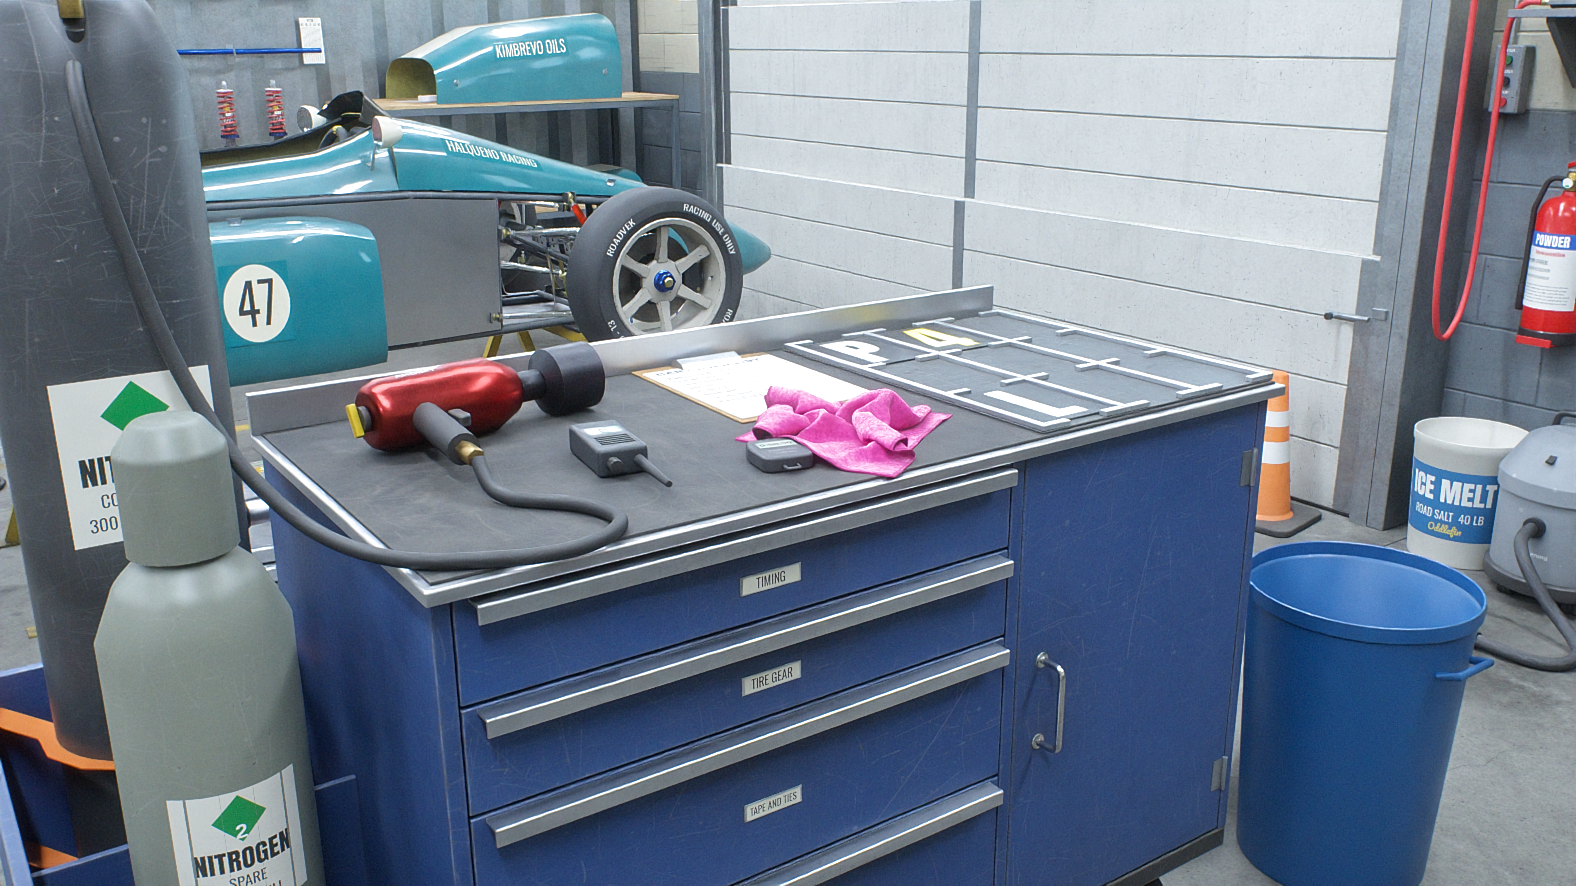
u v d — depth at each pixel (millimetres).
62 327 1330
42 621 1448
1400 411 3903
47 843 1654
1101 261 4748
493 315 4032
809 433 1625
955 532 1618
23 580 3708
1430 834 2321
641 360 1985
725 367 1984
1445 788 2654
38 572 1424
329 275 3418
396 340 3862
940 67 5332
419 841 1408
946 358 2016
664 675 1384
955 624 1656
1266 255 4188
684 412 1769
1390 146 3845
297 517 1284
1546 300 3561
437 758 1303
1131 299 4666
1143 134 4563
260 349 3360
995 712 1738
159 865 1273
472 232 3908
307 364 3441
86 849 1525
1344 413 4057
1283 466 4018
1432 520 3734
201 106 6357
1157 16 4433
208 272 1438
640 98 6813
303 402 1714
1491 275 3840
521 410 1783
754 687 1491
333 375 5904
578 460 1574
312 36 6492
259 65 6454
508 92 6408
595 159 7559
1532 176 3700
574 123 7456
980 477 1590
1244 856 2440
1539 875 2381
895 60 5547
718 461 1567
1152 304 4593
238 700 1245
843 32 5795
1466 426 3873
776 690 1512
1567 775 2697
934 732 1680
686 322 3854
